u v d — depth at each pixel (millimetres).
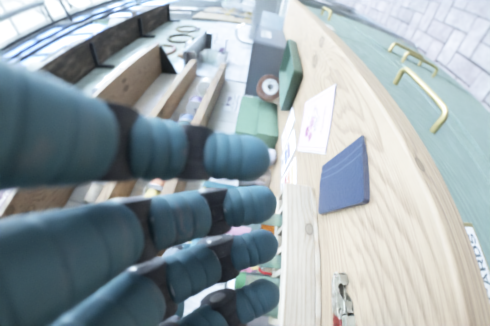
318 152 318
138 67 985
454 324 58
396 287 109
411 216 114
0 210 364
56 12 2701
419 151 130
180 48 1684
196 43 1411
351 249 179
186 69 1114
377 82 208
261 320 251
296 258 236
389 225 135
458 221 91
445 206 97
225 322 57
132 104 1026
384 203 147
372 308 124
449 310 64
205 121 922
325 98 311
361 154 183
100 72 1318
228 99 1158
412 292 94
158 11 2003
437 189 106
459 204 128
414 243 105
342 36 455
